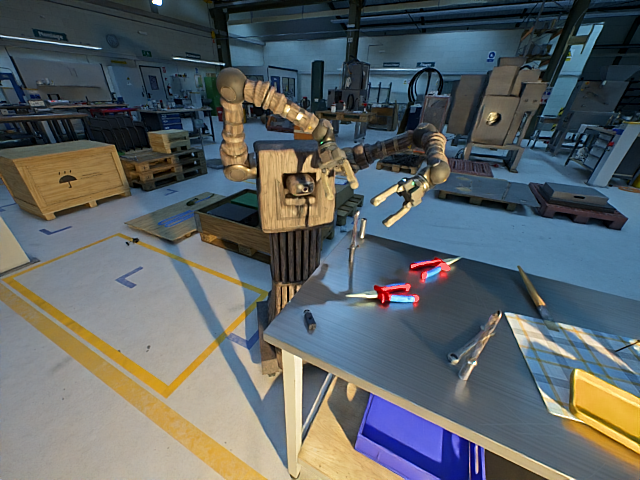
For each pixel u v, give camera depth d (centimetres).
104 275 216.0
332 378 123.9
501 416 45.6
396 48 1370.5
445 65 1310.3
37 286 202.2
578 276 232.7
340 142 808.8
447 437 99.8
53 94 661.7
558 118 735.6
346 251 91.2
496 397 48.4
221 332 168.9
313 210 110.8
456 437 99.9
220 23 1354.3
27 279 209.0
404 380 50.8
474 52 1240.3
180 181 433.3
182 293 199.7
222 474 106.9
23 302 187.1
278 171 99.4
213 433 119.5
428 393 48.7
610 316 67.3
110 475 105.7
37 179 283.4
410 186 76.6
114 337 163.4
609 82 613.7
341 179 346.3
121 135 541.2
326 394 113.9
